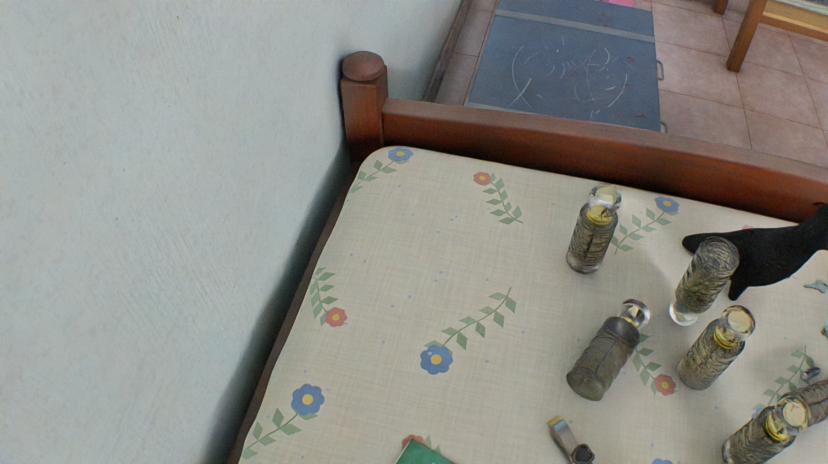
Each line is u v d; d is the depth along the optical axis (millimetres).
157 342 557
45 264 382
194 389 650
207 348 668
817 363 700
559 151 926
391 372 703
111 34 400
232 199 666
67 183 391
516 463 636
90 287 439
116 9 397
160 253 537
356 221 845
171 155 524
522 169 916
